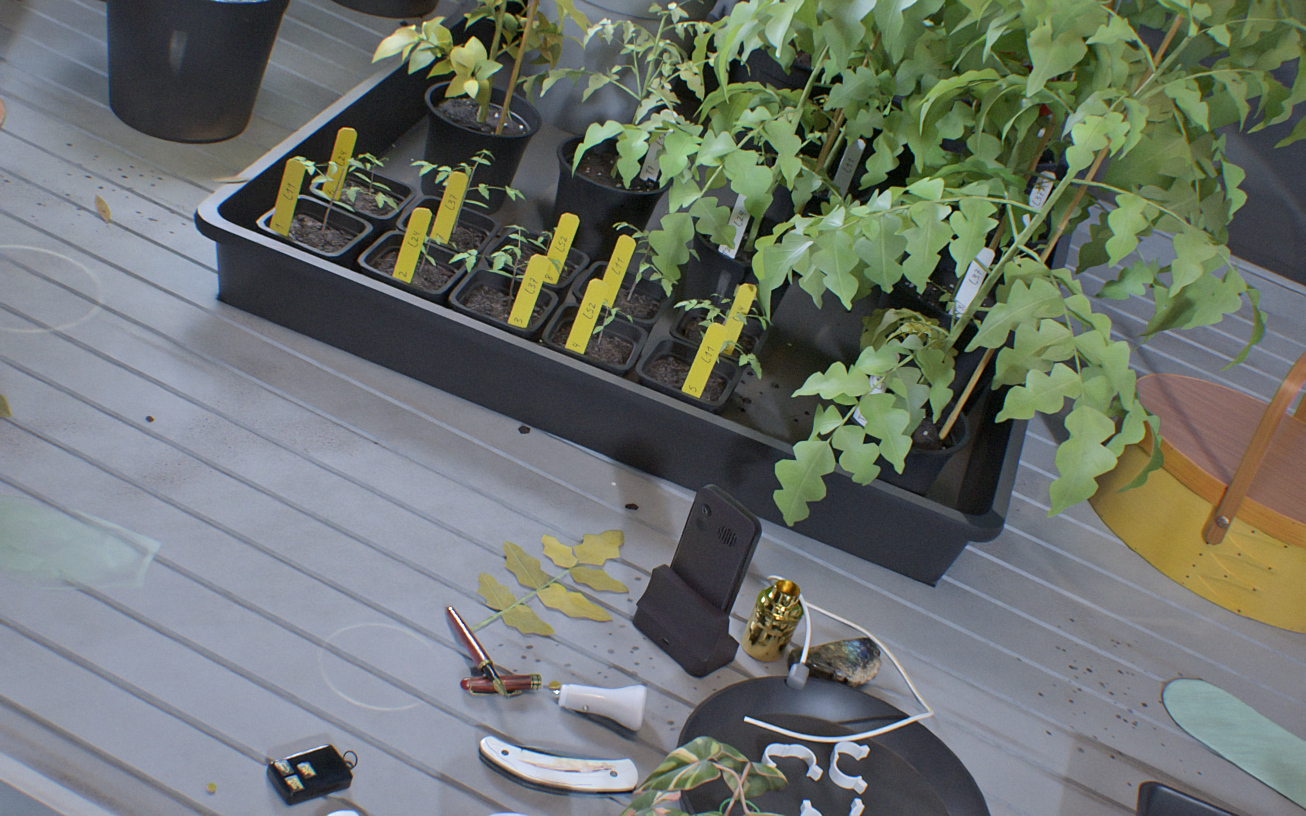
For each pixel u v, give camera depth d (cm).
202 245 180.6
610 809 132.3
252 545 146.2
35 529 140.3
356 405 165.2
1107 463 135.8
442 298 173.6
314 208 177.4
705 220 170.1
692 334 177.6
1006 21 150.1
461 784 130.5
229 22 187.2
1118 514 181.0
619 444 167.4
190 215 184.7
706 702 139.6
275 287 169.4
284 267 165.5
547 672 142.6
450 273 175.3
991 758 148.4
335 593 143.6
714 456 164.4
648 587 148.6
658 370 170.4
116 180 186.5
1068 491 136.8
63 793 114.7
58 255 172.3
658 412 161.4
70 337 162.3
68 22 213.0
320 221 177.6
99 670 130.5
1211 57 569.0
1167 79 139.9
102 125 195.1
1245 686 166.2
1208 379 215.8
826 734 144.8
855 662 150.5
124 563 139.9
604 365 166.7
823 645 151.4
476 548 152.9
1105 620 168.9
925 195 145.3
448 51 189.4
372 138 201.6
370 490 156.1
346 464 157.6
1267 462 176.6
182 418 156.8
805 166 191.6
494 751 132.2
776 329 197.0
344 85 218.8
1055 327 139.8
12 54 202.8
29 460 146.9
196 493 149.1
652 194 190.6
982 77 152.6
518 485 161.8
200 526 145.9
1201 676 165.7
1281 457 178.3
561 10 190.8
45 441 149.9
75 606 134.7
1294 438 182.3
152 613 136.3
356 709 133.8
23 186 180.8
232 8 186.0
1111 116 130.4
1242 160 499.3
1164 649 167.6
